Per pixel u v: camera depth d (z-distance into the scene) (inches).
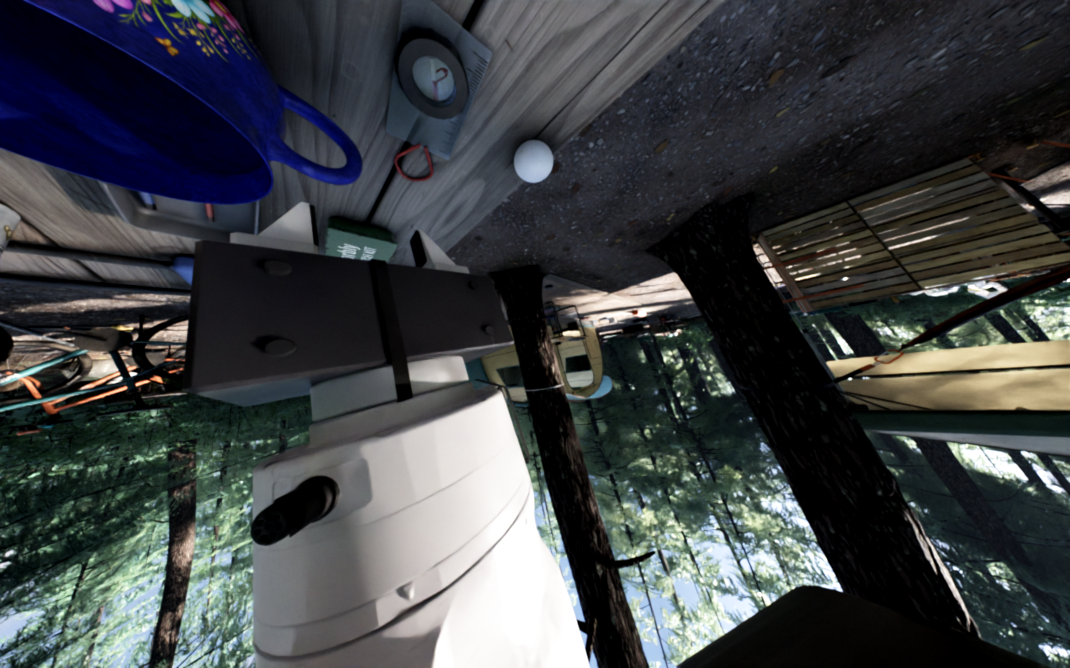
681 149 41.71
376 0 5.30
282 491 2.21
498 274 79.69
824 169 54.30
